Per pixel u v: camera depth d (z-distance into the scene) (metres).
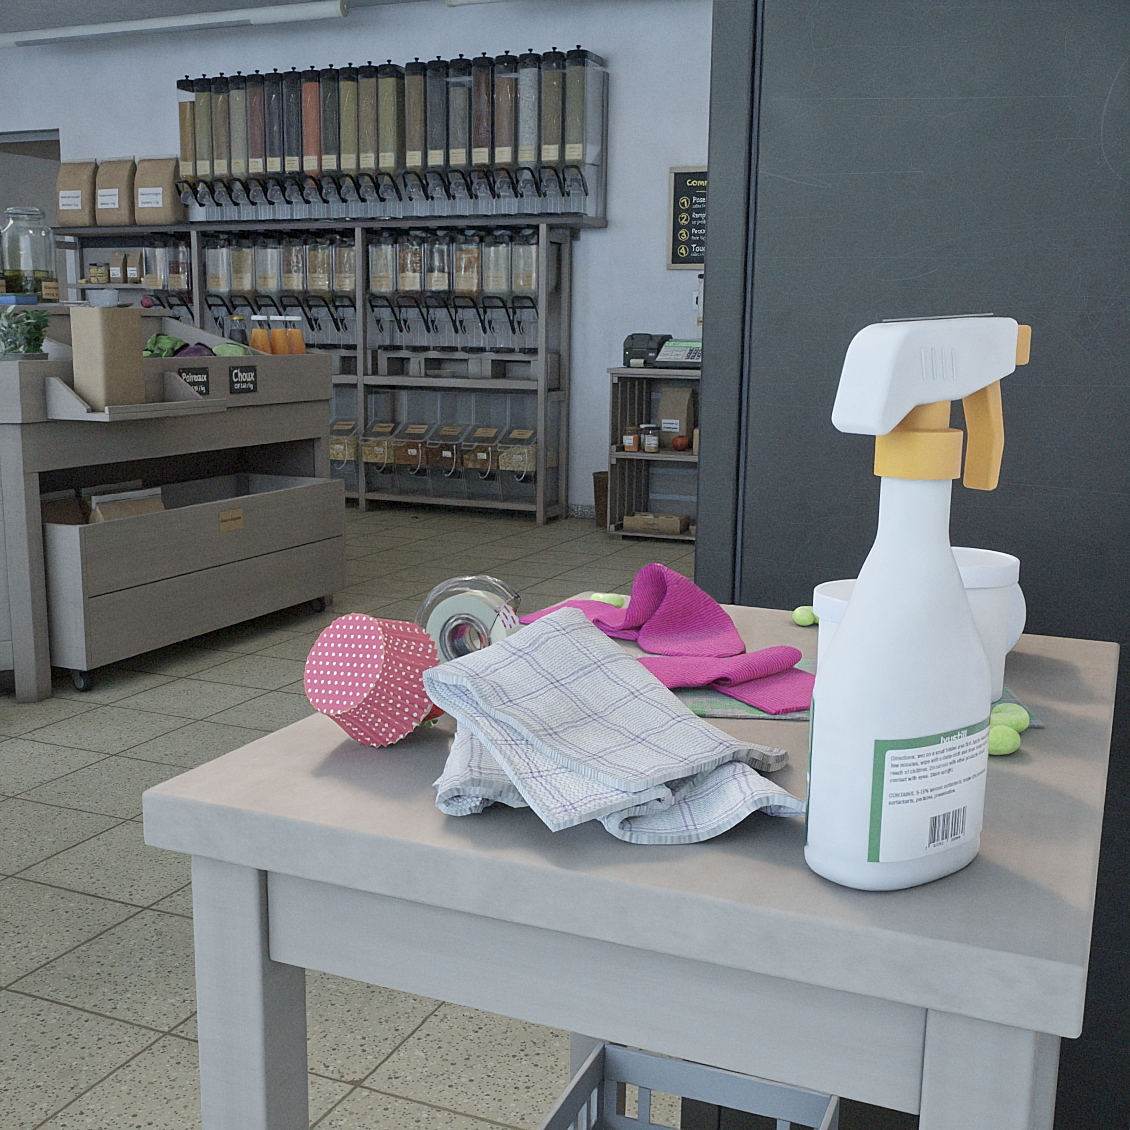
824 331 1.245
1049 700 0.806
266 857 0.605
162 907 2.212
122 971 1.993
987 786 0.652
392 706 0.674
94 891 2.271
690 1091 1.075
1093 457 1.169
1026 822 0.604
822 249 1.233
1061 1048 1.268
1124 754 1.201
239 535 3.933
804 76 1.214
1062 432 1.176
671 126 6.243
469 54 6.589
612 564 5.469
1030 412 1.184
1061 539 1.192
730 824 0.572
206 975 0.652
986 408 0.538
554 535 6.209
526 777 0.587
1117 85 1.114
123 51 7.414
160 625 3.645
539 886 0.550
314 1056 1.769
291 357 4.244
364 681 0.667
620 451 6.071
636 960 0.562
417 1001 1.916
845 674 0.517
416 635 0.697
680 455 5.920
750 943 0.515
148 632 3.603
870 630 0.516
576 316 6.593
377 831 0.584
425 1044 1.802
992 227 1.171
